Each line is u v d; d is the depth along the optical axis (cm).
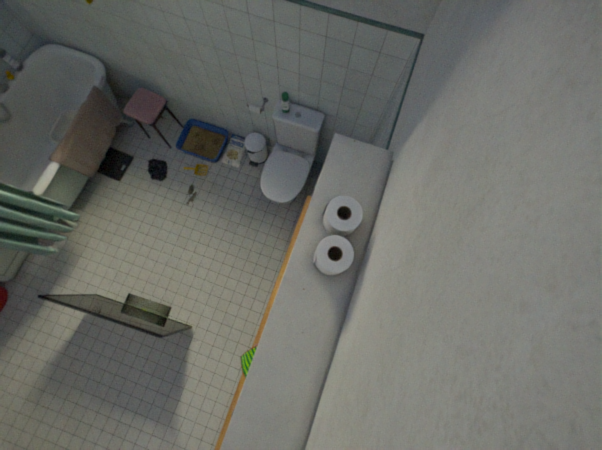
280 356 81.1
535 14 35.1
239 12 150.2
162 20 175.1
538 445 16.8
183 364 240.0
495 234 27.1
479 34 52.9
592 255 17.4
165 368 239.4
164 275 256.3
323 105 196.7
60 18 210.5
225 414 231.7
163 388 236.0
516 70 34.4
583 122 21.7
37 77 242.5
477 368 23.4
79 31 216.5
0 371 239.8
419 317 36.8
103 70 234.4
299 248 87.9
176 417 231.3
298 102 203.3
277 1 137.0
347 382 58.8
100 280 255.5
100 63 234.9
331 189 92.0
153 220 267.5
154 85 250.3
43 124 258.1
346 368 63.3
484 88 41.7
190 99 251.3
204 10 157.0
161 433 229.0
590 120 21.2
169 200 271.7
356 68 157.4
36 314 249.6
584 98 22.5
